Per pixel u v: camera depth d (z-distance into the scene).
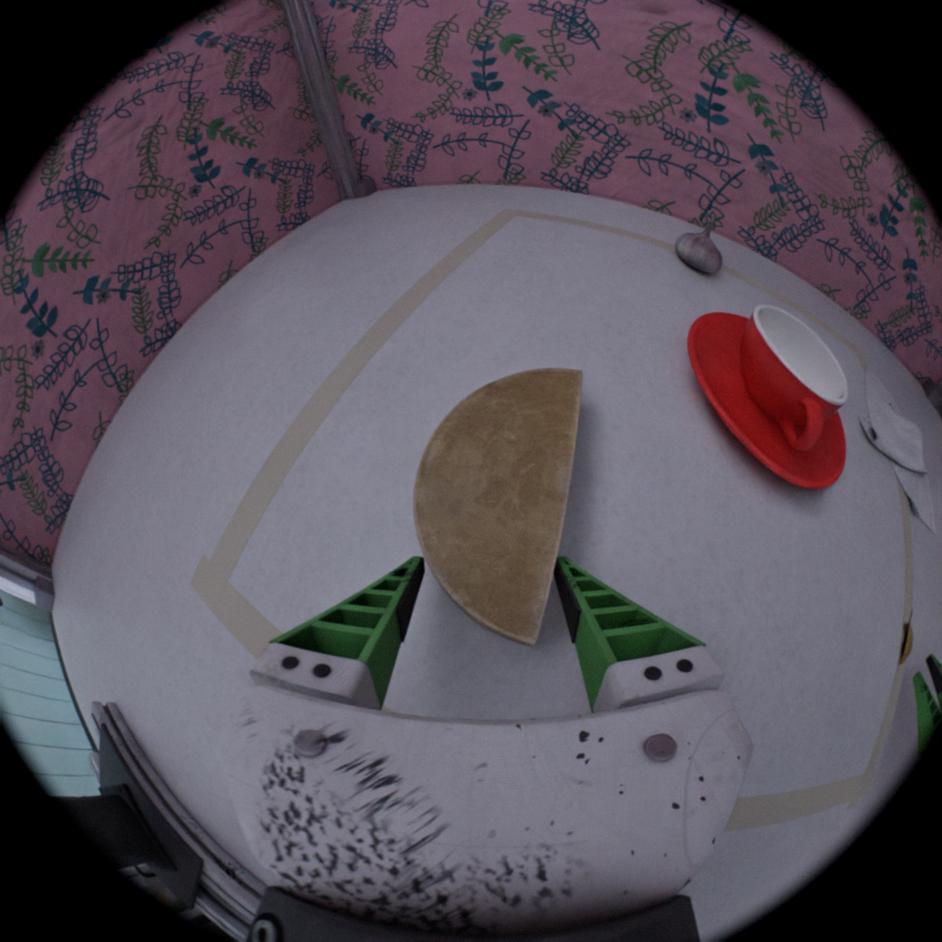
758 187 0.207
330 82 0.251
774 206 0.213
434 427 0.190
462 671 0.129
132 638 0.138
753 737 0.083
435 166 0.432
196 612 0.149
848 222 0.124
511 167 0.393
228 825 0.073
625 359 0.201
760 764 0.072
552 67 0.190
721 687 0.104
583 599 0.097
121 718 0.097
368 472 0.181
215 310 0.346
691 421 0.174
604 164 0.324
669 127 0.211
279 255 0.398
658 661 0.061
